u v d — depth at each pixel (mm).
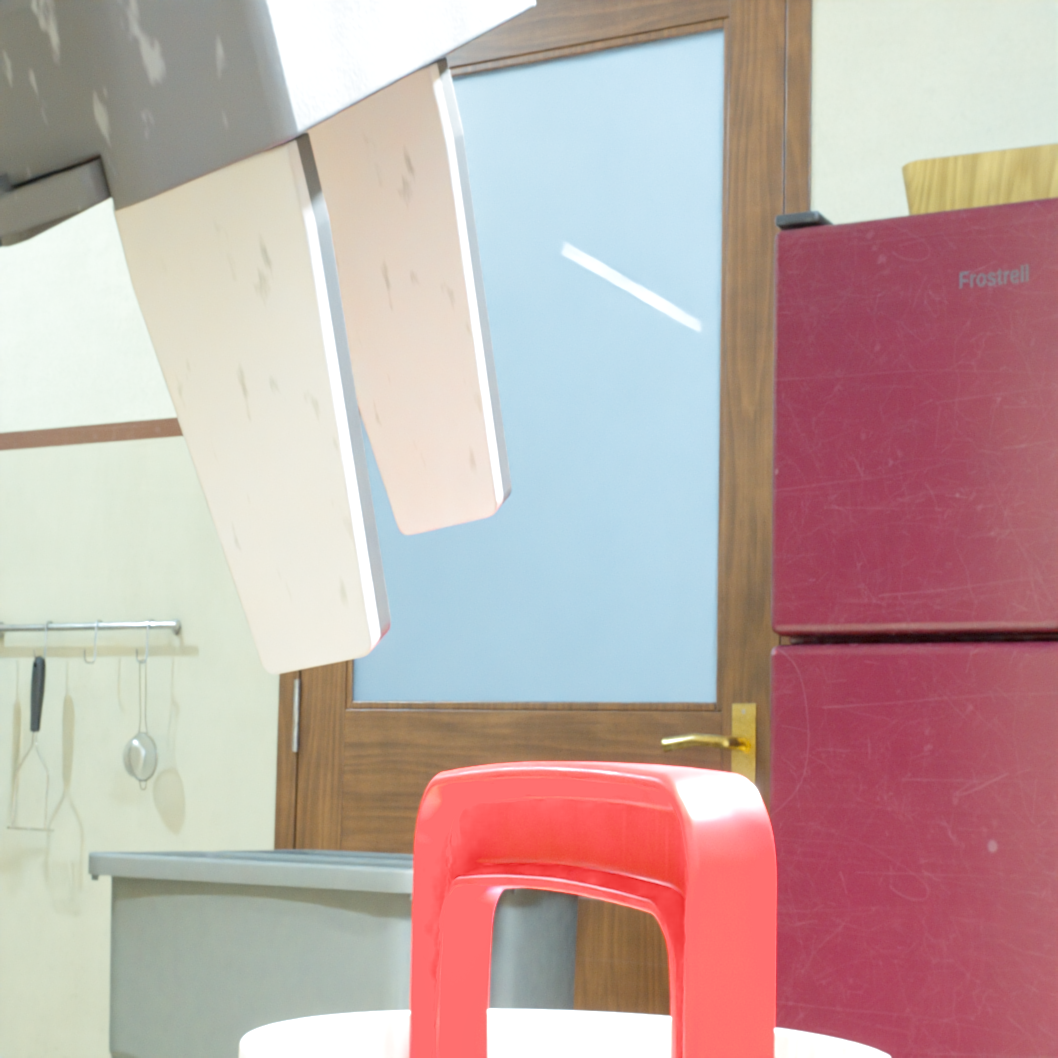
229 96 251
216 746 3592
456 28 302
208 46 249
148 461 3732
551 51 3363
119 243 3816
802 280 2382
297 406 285
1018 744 2203
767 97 3149
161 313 290
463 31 304
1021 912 2185
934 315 2295
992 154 2452
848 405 2339
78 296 3858
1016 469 2231
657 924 3125
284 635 297
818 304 2369
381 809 3399
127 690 3709
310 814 3472
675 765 3129
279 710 3521
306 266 278
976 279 2274
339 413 284
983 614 2236
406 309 331
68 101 248
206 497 296
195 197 282
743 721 3073
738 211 3158
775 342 2395
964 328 2276
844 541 2327
